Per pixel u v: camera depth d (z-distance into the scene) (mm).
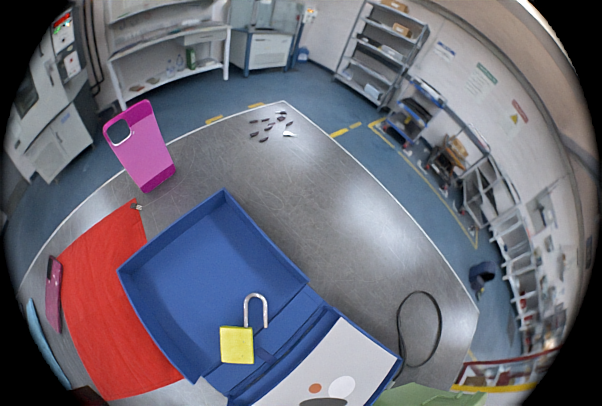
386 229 304
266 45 1915
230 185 271
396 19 1569
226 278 194
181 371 90
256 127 360
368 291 234
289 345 166
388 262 268
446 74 1611
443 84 1750
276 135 360
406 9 1203
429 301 241
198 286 177
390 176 1751
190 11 1120
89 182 800
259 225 250
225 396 104
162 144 197
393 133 2359
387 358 148
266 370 140
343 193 321
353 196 324
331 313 189
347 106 2386
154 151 191
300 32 2117
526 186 1124
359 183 347
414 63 1904
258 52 1944
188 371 99
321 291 221
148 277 157
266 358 149
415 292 241
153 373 87
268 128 359
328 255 252
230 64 2445
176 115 1471
